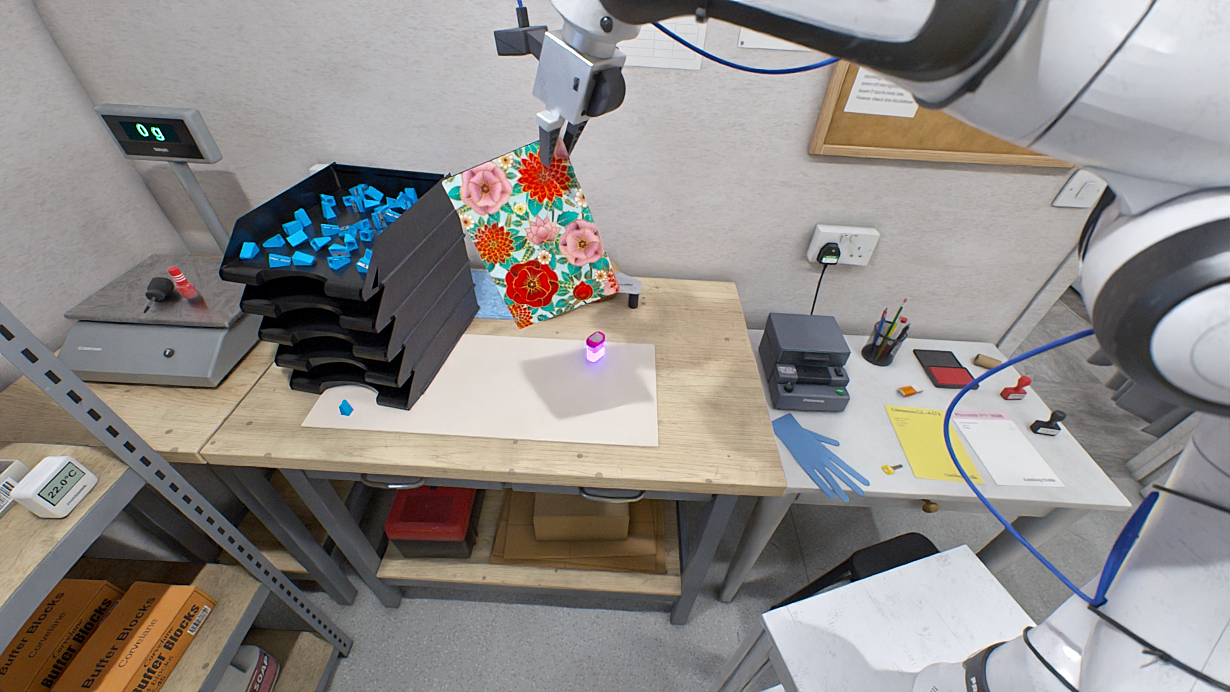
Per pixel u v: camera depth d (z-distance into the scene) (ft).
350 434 2.840
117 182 3.666
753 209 3.813
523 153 1.812
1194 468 1.061
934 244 3.948
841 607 2.323
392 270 2.575
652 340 3.581
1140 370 0.825
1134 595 1.177
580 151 3.562
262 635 4.311
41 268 3.219
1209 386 0.765
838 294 4.325
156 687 2.819
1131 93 0.785
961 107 0.936
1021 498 3.280
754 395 3.202
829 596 2.359
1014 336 4.514
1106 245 0.955
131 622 2.863
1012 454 3.557
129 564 3.374
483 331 3.586
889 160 3.507
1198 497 1.049
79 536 2.153
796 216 3.837
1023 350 8.230
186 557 4.165
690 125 3.405
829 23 0.862
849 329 4.591
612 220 3.931
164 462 2.527
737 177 3.644
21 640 2.763
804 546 5.462
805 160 3.534
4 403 2.918
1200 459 1.045
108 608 3.056
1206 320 0.732
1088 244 1.059
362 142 3.577
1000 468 3.457
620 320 3.744
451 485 3.174
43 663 2.690
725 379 3.304
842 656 2.165
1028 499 3.278
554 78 1.553
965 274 4.128
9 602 1.898
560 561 4.413
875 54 0.857
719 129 3.415
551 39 1.483
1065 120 0.862
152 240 3.956
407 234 2.666
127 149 3.096
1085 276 1.004
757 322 4.582
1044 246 3.920
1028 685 1.551
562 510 4.224
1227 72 0.717
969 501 3.316
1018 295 4.250
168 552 4.265
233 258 2.532
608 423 2.965
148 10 3.070
